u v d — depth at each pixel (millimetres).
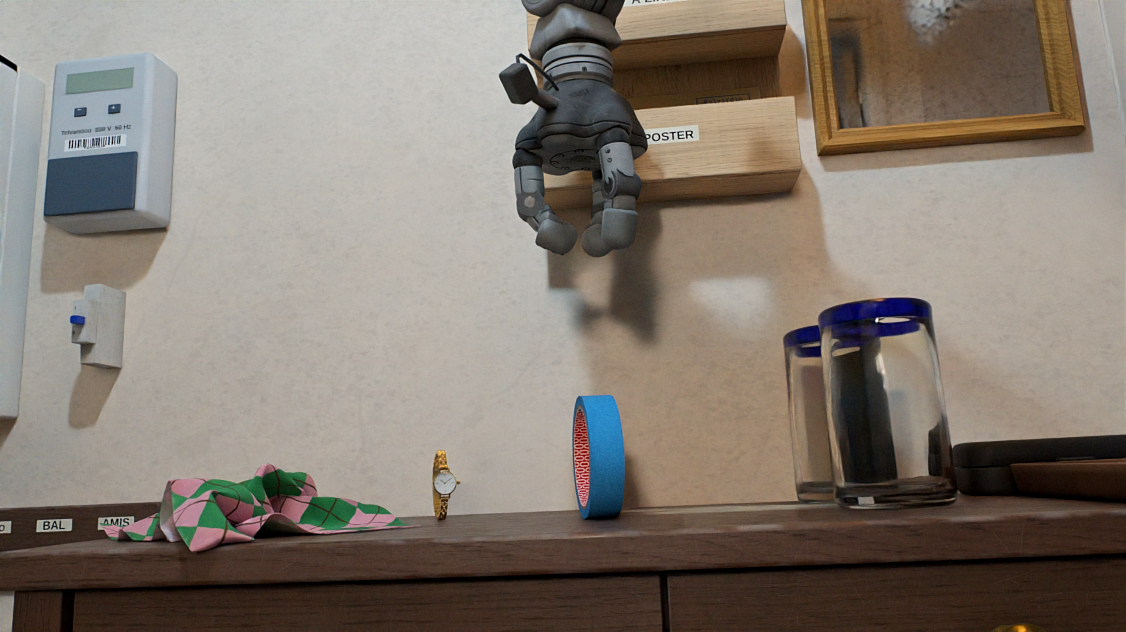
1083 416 772
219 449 860
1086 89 829
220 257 900
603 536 500
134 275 907
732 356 819
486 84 902
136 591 544
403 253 877
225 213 909
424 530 585
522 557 503
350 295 875
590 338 838
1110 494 530
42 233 929
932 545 478
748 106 791
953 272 810
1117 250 797
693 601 504
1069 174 815
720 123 791
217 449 860
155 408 876
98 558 532
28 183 926
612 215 615
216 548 525
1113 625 476
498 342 848
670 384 821
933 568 493
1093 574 482
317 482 842
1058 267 800
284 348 872
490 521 662
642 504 802
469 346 850
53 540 849
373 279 875
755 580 503
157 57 905
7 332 882
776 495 790
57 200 867
